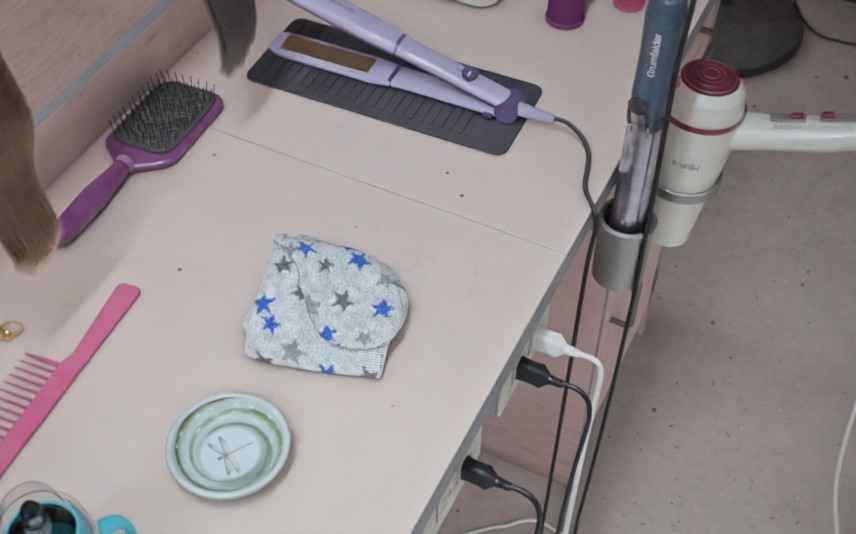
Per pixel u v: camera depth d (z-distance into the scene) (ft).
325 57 4.013
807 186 7.743
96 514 2.870
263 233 3.526
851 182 7.769
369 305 3.186
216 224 3.552
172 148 3.718
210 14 3.361
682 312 6.996
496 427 6.102
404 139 3.819
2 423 3.053
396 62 4.078
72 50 3.615
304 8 3.856
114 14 3.748
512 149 3.786
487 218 3.570
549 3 4.204
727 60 8.490
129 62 3.832
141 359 3.198
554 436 5.911
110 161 3.745
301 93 3.962
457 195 3.639
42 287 3.377
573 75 4.048
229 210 3.593
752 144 3.804
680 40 3.229
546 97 3.966
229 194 3.642
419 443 3.012
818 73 8.562
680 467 6.254
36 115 3.547
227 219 3.567
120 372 3.168
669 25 3.216
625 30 4.226
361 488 2.920
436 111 3.898
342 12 3.839
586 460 6.284
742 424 6.444
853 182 7.769
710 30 4.789
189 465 2.925
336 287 3.190
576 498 6.124
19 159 2.777
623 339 4.186
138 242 3.500
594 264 4.003
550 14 4.223
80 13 3.590
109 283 3.388
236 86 4.005
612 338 5.720
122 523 2.606
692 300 7.061
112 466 2.964
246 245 3.492
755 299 7.066
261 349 3.140
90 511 2.875
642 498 6.124
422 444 3.010
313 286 3.164
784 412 6.499
